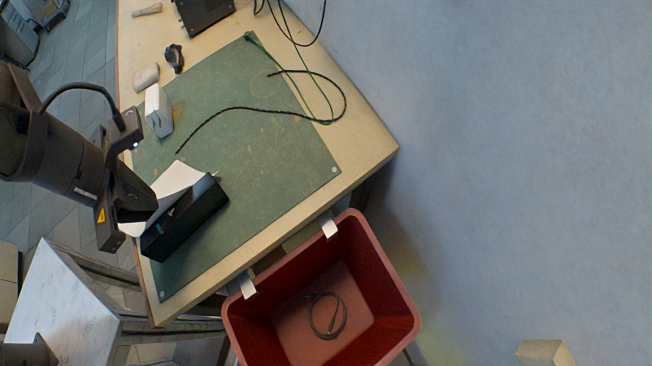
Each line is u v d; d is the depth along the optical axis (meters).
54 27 2.585
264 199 0.416
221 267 0.378
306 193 0.417
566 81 0.149
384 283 0.469
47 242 0.364
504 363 0.367
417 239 0.534
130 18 0.684
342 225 0.488
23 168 0.128
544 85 0.170
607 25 0.104
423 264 0.552
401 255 0.656
